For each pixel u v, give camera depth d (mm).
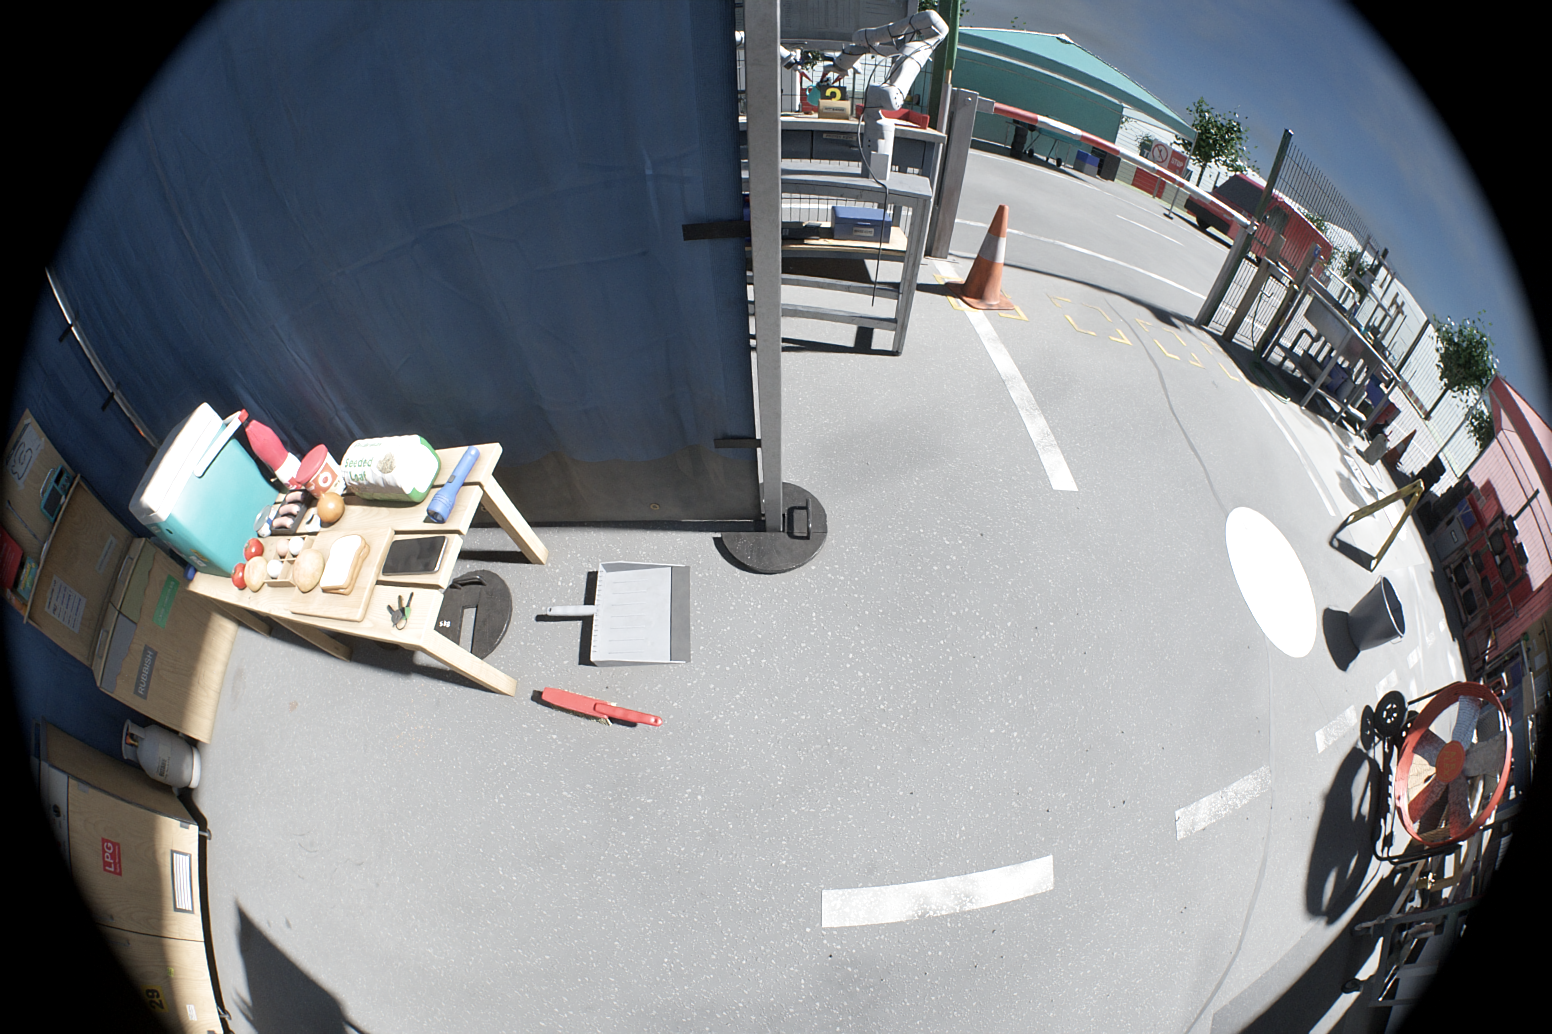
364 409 729
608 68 318
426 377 685
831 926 644
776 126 374
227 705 709
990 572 1056
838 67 1067
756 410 1364
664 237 558
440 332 611
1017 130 5510
